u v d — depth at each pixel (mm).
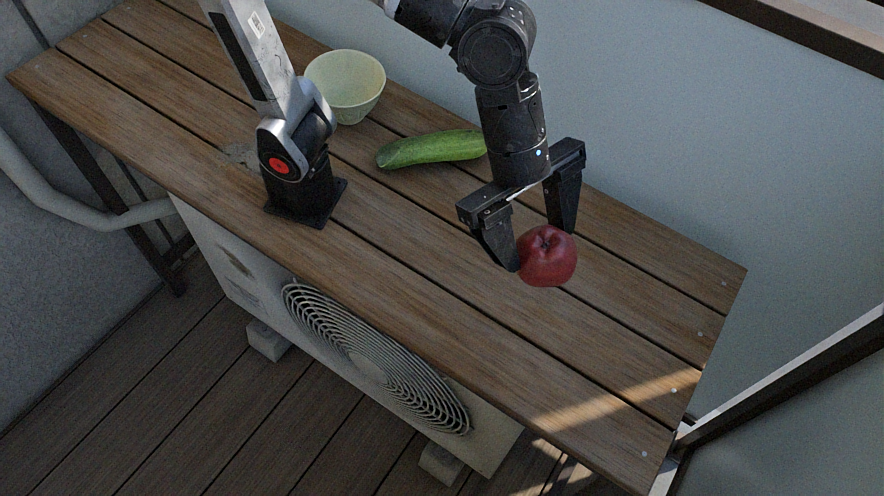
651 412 708
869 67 580
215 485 1320
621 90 777
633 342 754
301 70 966
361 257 793
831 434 754
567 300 779
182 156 861
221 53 975
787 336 933
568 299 780
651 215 912
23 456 1326
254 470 1341
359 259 791
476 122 988
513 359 732
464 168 883
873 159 654
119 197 1201
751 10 604
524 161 539
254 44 597
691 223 876
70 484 1303
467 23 479
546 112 881
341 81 919
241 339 1499
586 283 794
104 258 1345
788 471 806
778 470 835
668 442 691
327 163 761
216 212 815
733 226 835
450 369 721
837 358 817
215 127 893
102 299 1408
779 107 672
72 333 1381
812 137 675
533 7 762
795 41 602
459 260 800
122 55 959
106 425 1371
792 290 858
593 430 693
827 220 742
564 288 790
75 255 1269
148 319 1511
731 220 829
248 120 904
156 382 1430
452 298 770
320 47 997
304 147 703
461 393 949
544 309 770
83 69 938
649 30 694
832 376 842
